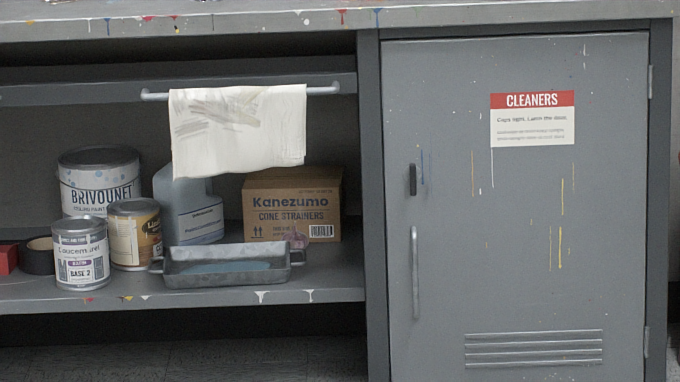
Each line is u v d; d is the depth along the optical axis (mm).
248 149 3095
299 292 3376
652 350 3275
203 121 3081
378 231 3202
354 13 3050
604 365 3281
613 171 3168
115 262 3521
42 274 3502
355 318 3924
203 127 3084
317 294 3377
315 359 3810
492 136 3147
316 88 3078
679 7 3050
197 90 3077
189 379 3731
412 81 3116
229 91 3071
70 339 3936
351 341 3900
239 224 3767
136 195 3609
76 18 3052
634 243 3209
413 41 3095
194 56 3747
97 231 3391
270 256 3547
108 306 3382
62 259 3396
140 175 3826
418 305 3201
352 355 3823
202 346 3905
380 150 3156
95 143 3804
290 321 3926
